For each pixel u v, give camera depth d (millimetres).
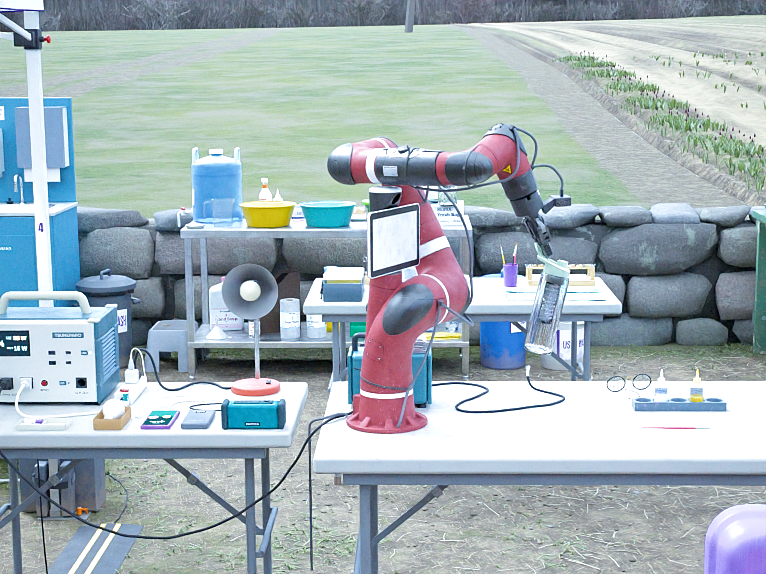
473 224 7761
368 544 3280
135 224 7940
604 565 4482
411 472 3191
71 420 3491
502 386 3854
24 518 4984
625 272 7774
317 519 4944
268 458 3873
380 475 3217
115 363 3844
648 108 24386
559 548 4638
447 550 4625
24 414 3550
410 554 4591
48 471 4990
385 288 3380
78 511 4991
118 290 7229
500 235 7809
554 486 5301
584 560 4527
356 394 3485
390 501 5126
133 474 5495
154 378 7133
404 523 4894
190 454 3443
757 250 7529
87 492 5019
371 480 3219
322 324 7143
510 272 5481
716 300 7842
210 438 3411
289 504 5111
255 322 3837
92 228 7828
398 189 3357
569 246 7798
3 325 3636
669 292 7794
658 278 7803
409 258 3458
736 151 18019
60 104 7434
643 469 3175
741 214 7749
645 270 7763
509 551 4612
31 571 4471
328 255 7771
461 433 3379
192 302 7029
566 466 3178
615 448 3242
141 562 4540
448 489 5273
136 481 5396
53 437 3420
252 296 3679
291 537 4761
